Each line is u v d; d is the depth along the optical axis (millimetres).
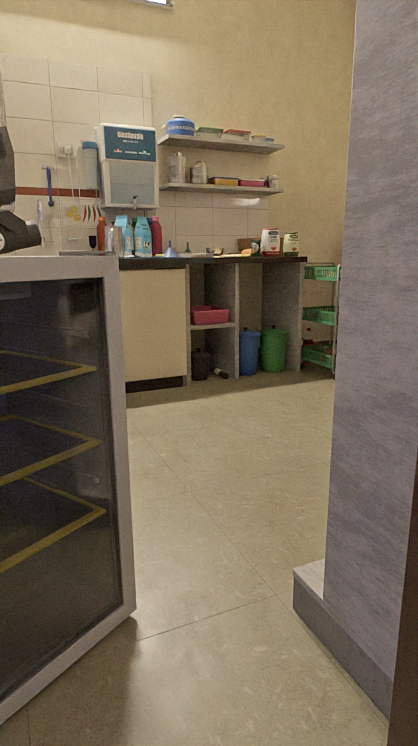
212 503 1691
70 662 1005
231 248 3713
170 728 888
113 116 3166
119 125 3010
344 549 967
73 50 2996
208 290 3627
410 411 769
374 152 781
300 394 2995
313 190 3902
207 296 3657
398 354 779
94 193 3223
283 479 1866
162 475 1910
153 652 1059
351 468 920
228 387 3168
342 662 1015
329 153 3887
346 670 1005
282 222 3851
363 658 948
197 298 3699
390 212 763
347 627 985
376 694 922
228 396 2967
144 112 3238
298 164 3796
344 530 960
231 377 3419
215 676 997
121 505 1070
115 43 3083
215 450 2149
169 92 3283
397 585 838
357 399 883
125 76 3142
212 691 963
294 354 3568
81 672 1009
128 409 2733
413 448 771
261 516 1604
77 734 879
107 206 3088
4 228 2086
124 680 989
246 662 1030
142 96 3213
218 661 1034
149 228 3145
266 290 3841
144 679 991
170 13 3176
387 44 733
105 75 3093
